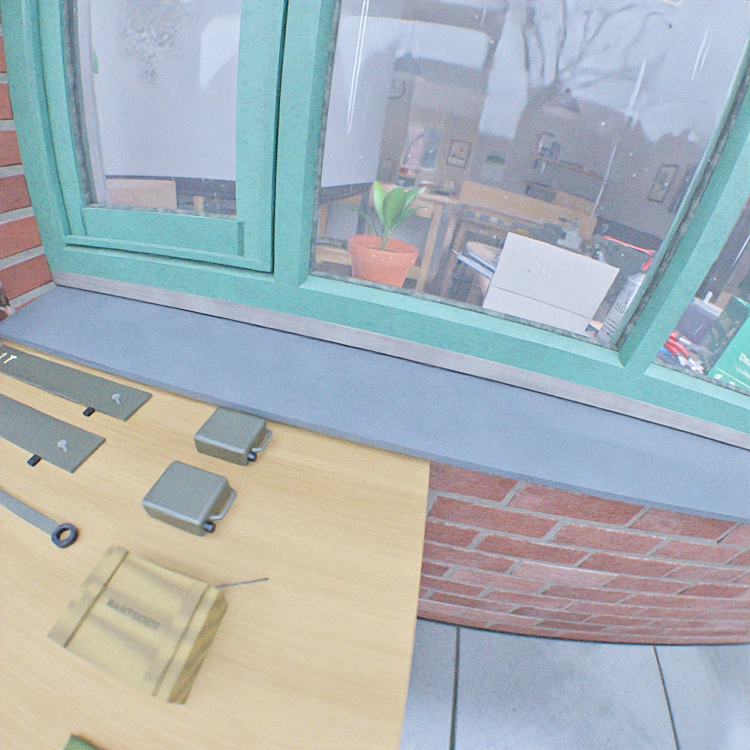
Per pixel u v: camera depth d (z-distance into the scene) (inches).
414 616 9.88
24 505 9.51
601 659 29.76
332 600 9.95
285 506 12.50
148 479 12.18
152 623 7.08
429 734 23.72
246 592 9.65
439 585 26.79
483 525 20.09
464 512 19.58
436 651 30.12
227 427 13.83
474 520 19.92
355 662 8.52
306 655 8.48
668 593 22.56
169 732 6.11
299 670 8.11
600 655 30.14
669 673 27.84
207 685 7.29
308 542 11.47
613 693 26.62
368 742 6.83
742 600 22.18
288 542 11.33
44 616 7.33
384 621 9.63
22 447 11.57
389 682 8.17
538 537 19.96
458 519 20.14
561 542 19.81
